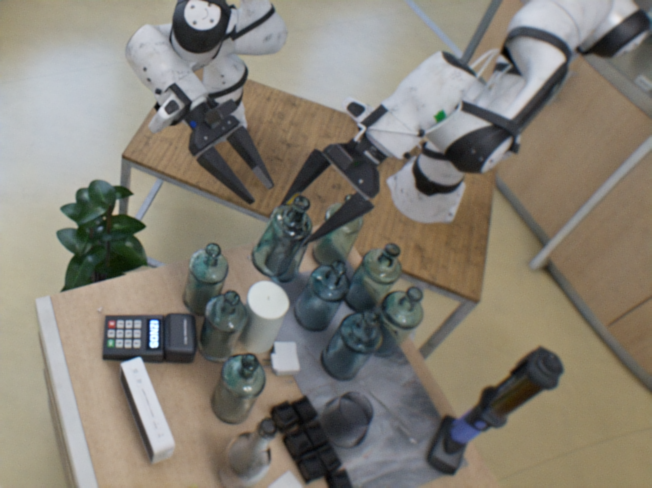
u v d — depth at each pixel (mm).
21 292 2097
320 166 1105
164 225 2299
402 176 1630
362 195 1060
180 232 2283
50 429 1815
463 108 1030
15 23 3038
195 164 1705
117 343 1182
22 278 2131
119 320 1216
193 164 1705
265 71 2891
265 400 1156
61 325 1234
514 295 2170
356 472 1074
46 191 2377
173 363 1194
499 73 1312
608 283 1948
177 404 1144
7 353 1958
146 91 2767
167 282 1307
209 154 1130
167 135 1772
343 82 2865
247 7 1491
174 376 1178
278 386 1174
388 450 1100
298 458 1090
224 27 1099
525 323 2099
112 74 2831
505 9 2216
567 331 2083
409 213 1616
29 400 1866
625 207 1847
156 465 1074
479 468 1085
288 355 1187
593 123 1962
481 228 1608
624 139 1870
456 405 1906
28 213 2307
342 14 3207
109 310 1259
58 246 2220
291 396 1163
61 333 1223
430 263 1532
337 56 2985
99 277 1921
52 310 1254
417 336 2056
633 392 1955
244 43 1520
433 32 3145
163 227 2293
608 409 1914
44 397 1874
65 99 2710
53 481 1723
